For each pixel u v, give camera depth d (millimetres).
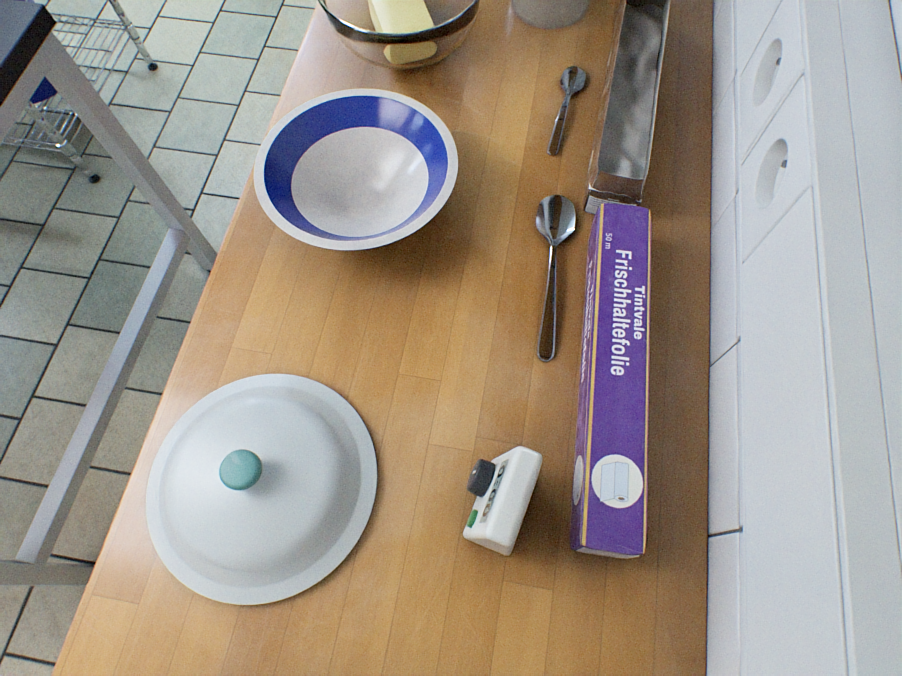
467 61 700
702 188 622
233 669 450
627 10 710
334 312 570
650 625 458
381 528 489
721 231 572
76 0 2036
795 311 293
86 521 1338
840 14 341
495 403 531
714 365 533
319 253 597
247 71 1889
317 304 574
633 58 672
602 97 646
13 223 1667
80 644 458
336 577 475
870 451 240
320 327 564
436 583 472
